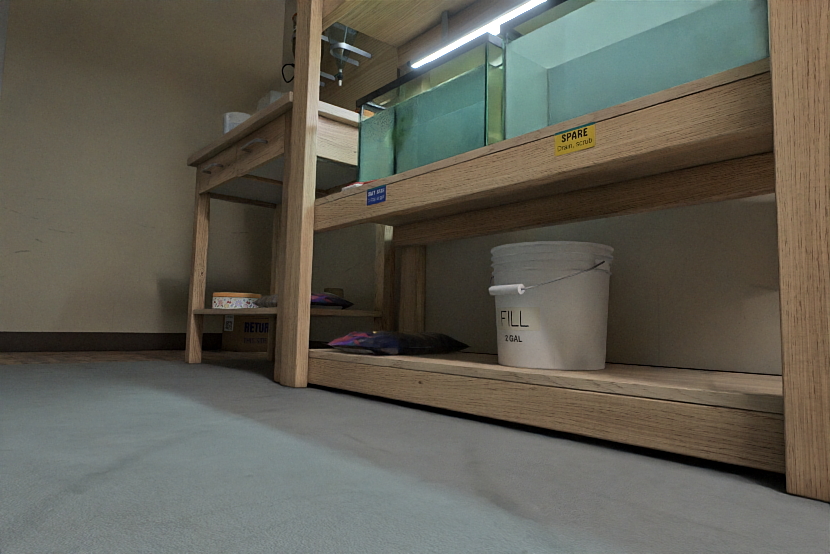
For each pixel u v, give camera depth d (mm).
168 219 3127
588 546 440
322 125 1715
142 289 3017
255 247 3463
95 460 671
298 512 504
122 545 422
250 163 1863
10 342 2619
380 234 1866
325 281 2261
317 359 1444
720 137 716
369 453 740
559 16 1450
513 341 1035
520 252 1021
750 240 1059
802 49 616
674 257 1169
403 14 1658
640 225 1233
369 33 1770
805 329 593
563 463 709
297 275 1484
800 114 612
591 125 861
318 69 1548
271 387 1456
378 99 2038
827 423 572
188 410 1056
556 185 1241
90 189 2878
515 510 523
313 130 1526
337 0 1509
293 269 1504
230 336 3156
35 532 443
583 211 1256
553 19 1465
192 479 600
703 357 1108
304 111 1526
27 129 2713
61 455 691
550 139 920
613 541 452
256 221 3477
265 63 3578
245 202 2404
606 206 1212
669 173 1110
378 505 528
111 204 2939
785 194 618
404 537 450
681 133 752
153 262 3062
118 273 2943
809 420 584
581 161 871
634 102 809
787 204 615
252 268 3442
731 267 1081
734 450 672
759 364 1031
